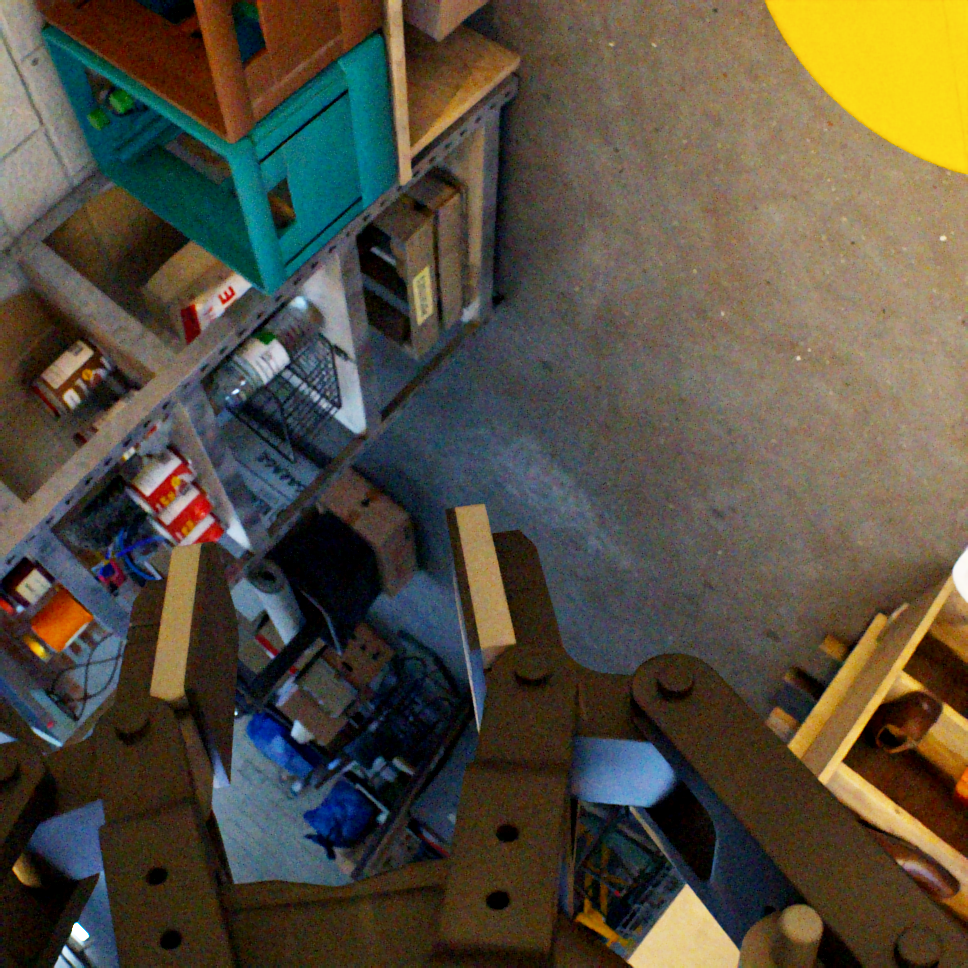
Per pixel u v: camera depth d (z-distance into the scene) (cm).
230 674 17.5
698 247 171.9
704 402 206.5
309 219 145.2
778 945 10.9
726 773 12.6
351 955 11.1
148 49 127.9
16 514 137.8
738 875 12.4
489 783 12.2
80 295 152.0
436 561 432.0
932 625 197.5
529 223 201.5
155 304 173.6
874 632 212.0
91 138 153.6
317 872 959.9
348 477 411.9
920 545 189.4
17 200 151.6
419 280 196.5
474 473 325.5
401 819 575.7
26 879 14.0
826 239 149.4
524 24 158.4
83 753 14.3
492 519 345.9
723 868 12.7
